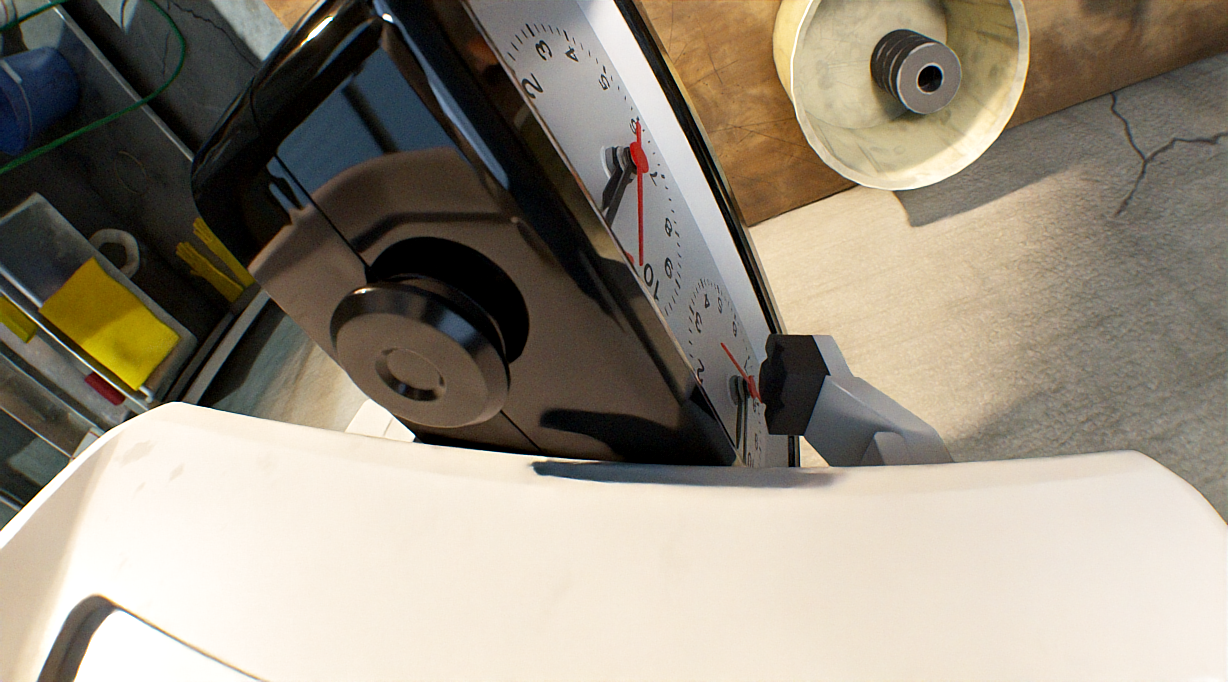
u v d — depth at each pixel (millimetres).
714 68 325
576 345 51
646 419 57
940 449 66
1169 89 223
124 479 54
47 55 756
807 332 316
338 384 717
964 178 316
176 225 1256
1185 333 149
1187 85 212
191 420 67
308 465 59
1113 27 223
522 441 65
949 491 50
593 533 51
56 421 918
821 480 56
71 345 692
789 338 98
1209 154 178
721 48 313
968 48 251
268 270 51
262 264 50
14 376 833
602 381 54
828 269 342
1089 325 192
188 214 1222
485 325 50
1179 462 125
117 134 1004
